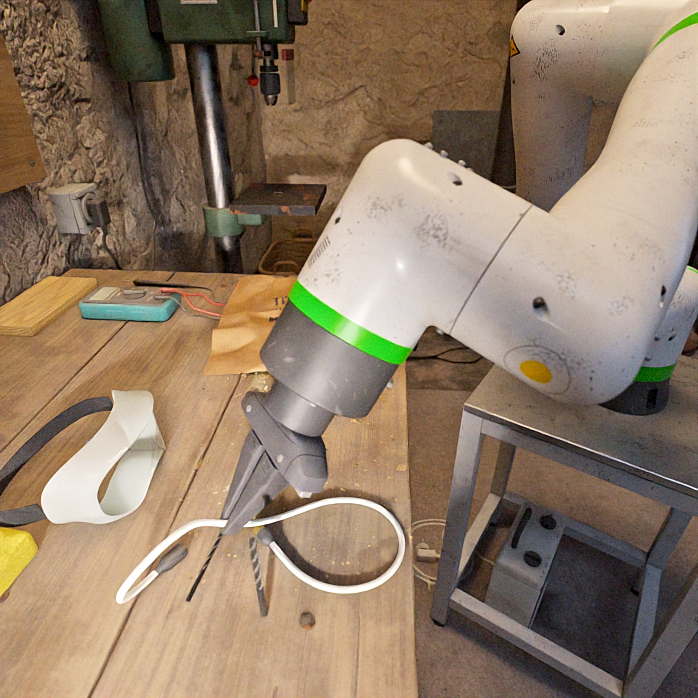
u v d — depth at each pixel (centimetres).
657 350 80.3
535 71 59.6
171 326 79.4
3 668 35.6
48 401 62.9
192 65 107.5
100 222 101.5
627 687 97.9
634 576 137.5
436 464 174.6
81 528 46.0
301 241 280.7
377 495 49.3
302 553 43.6
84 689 34.5
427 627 125.5
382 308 32.6
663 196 32.4
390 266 31.8
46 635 37.6
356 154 259.4
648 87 41.6
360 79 240.5
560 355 29.4
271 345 35.9
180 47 153.5
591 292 28.4
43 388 64.9
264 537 43.6
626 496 162.0
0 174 80.0
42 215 95.2
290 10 99.6
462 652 120.3
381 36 230.5
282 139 258.6
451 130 247.4
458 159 254.4
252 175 241.1
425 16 225.3
